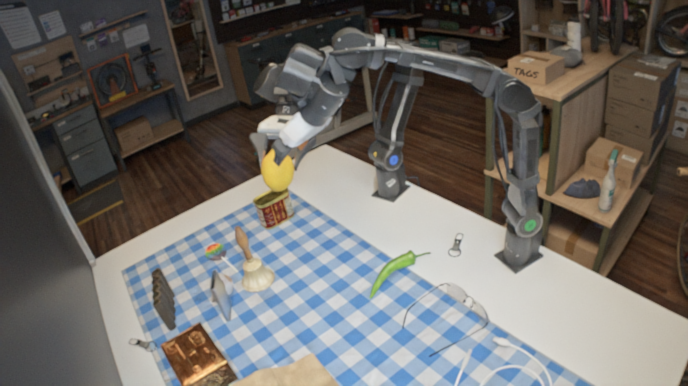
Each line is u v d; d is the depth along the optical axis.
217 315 0.852
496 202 2.565
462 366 0.651
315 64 0.590
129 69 3.842
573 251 1.631
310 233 1.064
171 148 4.286
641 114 1.518
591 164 1.600
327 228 1.072
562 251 1.684
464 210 1.048
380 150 1.084
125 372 0.723
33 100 3.431
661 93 1.444
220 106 4.974
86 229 3.070
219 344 0.780
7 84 0.771
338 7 5.438
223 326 0.822
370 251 0.968
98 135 3.635
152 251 1.094
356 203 1.153
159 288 0.824
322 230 1.068
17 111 0.807
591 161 1.594
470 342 0.700
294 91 0.607
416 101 4.297
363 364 0.700
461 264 0.882
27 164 0.766
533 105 0.635
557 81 1.437
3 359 0.329
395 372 0.675
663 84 1.425
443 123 3.719
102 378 0.592
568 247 1.646
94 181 3.798
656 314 0.631
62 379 0.428
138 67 4.131
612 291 0.714
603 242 1.386
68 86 3.651
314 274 0.928
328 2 5.312
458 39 4.541
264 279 0.910
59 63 3.494
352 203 1.156
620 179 1.498
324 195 1.214
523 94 0.617
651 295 1.637
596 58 1.693
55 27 3.344
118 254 1.103
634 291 1.692
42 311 0.484
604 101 1.670
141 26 3.961
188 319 0.849
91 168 3.696
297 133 0.662
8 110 0.763
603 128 1.771
